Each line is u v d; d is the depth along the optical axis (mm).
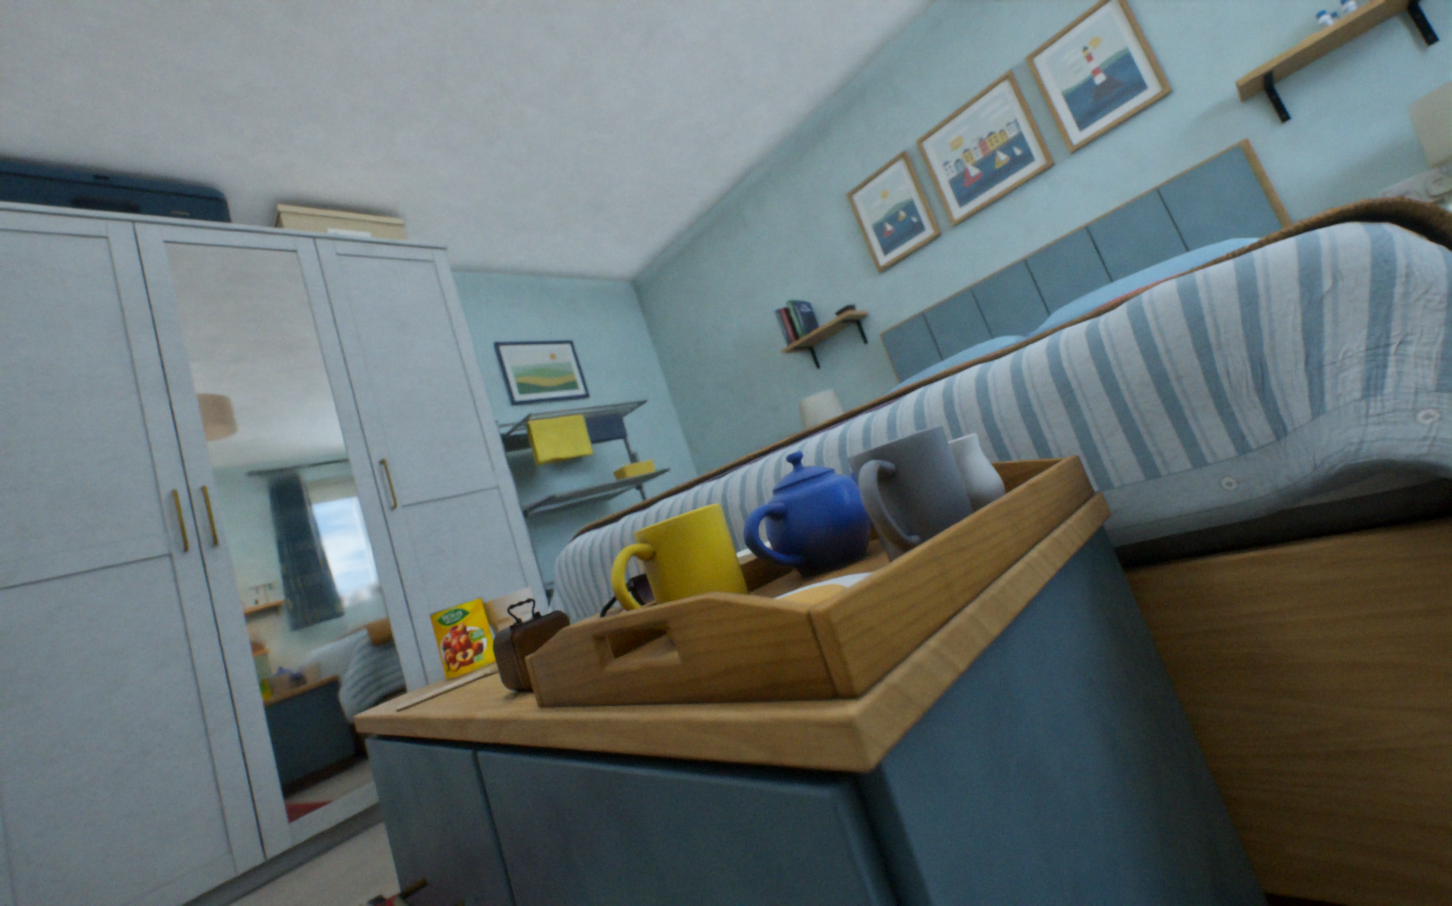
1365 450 422
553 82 2306
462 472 2387
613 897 394
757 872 290
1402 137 1735
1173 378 532
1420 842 475
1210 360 515
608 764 381
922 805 262
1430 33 1667
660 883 352
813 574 587
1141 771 426
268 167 2243
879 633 271
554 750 453
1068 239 2280
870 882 248
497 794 512
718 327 3714
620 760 380
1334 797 507
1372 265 448
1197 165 2025
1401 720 474
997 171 2480
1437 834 468
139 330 1863
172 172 2125
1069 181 2322
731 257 3565
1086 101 2237
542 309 3648
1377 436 417
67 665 1544
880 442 749
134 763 1563
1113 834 368
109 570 1651
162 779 1586
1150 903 369
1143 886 371
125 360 1822
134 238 1933
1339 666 494
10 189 1834
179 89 1850
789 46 2541
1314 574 497
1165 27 2065
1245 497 512
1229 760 554
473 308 3339
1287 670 517
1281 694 522
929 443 451
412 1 1829
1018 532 408
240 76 1874
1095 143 2248
